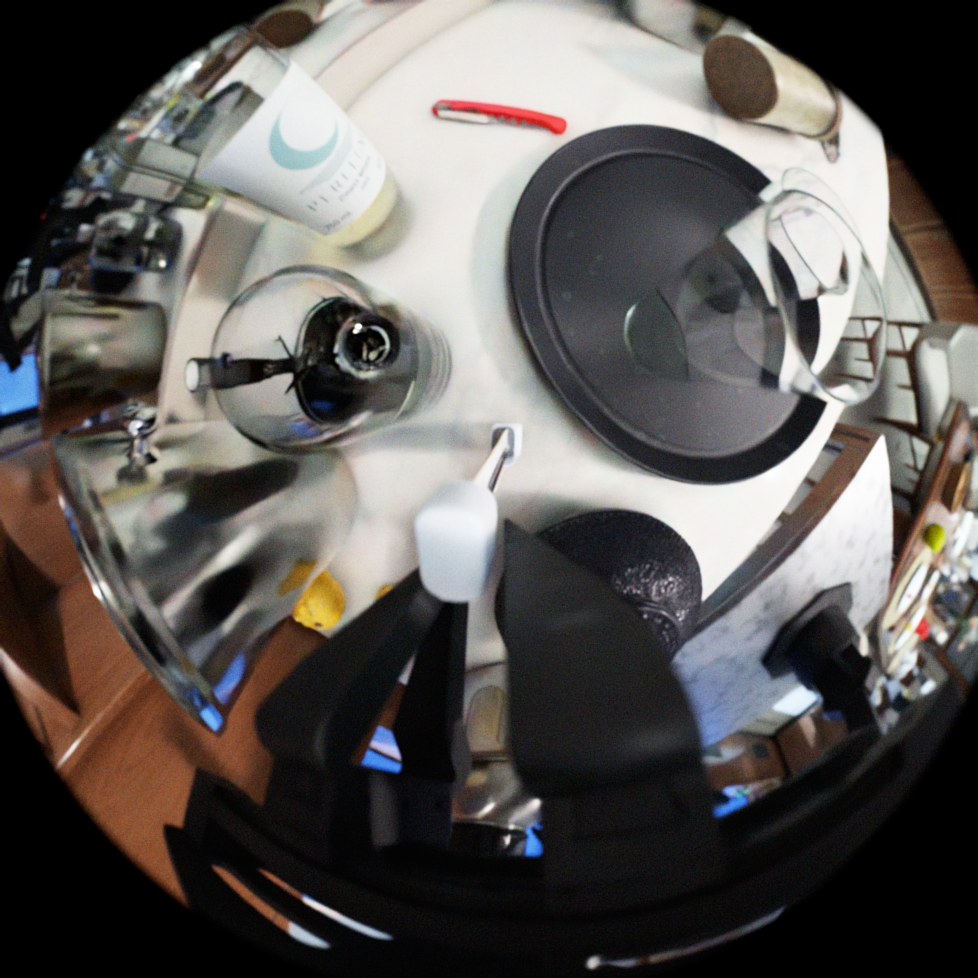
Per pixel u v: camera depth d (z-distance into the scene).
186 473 0.097
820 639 0.225
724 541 0.222
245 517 0.123
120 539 0.053
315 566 0.188
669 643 0.147
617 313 0.176
